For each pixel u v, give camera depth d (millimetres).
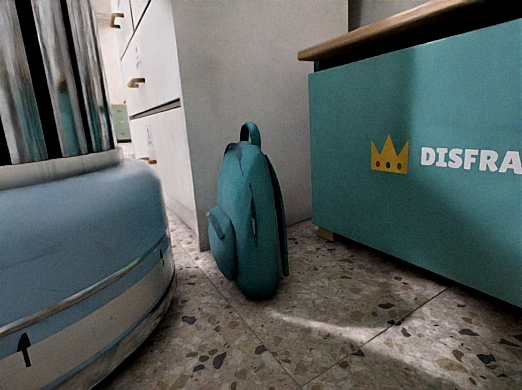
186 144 623
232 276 469
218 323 425
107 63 6236
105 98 408
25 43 305
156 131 874
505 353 340
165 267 420
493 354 340
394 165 489
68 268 275
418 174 456
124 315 330
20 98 285
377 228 541
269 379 327
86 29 365
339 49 544
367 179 543
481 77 365
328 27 771
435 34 483
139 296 352
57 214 269
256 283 449
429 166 439
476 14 392
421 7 392
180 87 595
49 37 308
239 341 387
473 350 347
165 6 600
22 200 260
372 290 478
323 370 334
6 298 241
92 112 365
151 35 739
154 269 385
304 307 447
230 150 534
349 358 348
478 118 375
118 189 333
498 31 343
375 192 532
